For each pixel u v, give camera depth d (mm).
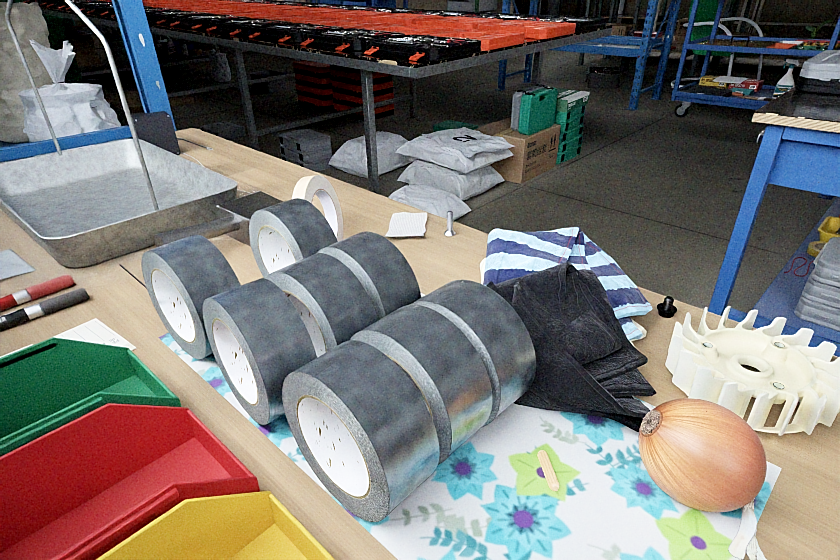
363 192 949
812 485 412
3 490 359
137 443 418
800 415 451
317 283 457
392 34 2660
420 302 434
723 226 2526
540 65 3485
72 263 711
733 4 5749
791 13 7806
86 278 700
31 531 382
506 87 5401
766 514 391
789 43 3910
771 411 477
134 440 415
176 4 4647
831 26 7372
